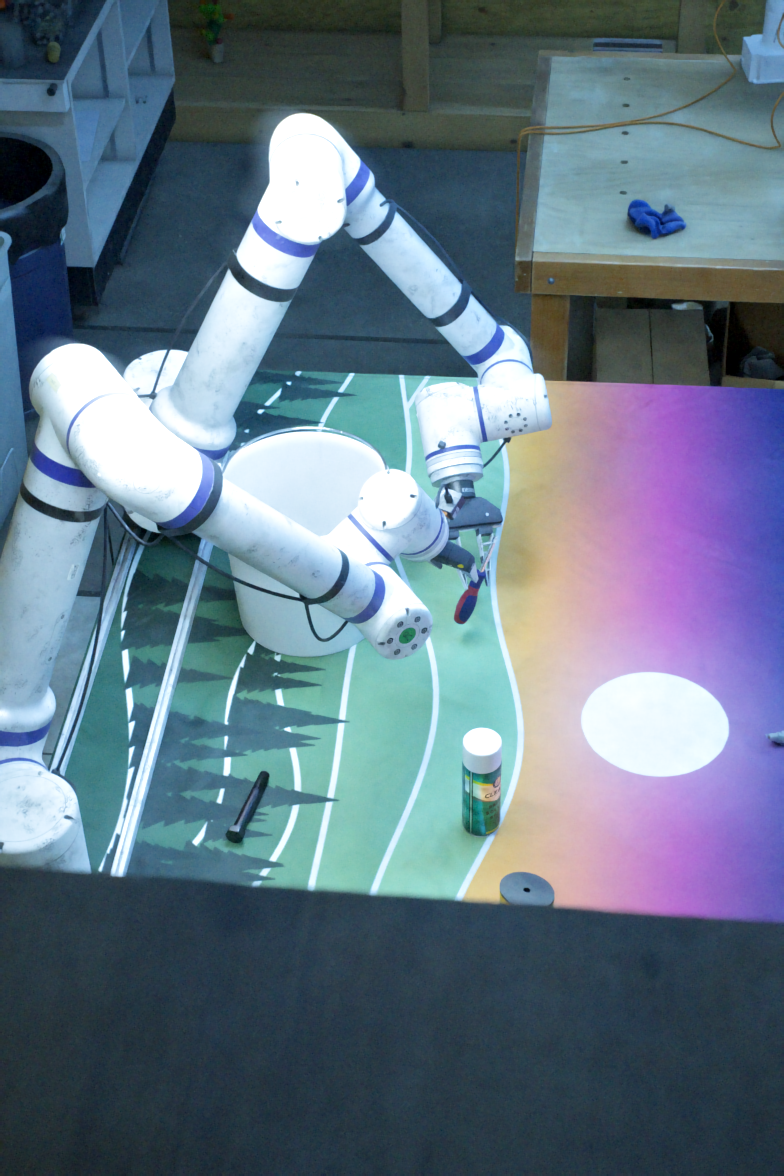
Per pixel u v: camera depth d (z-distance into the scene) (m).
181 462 2.451
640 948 0.654
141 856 2.976
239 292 3.083
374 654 3.319
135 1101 0.612
